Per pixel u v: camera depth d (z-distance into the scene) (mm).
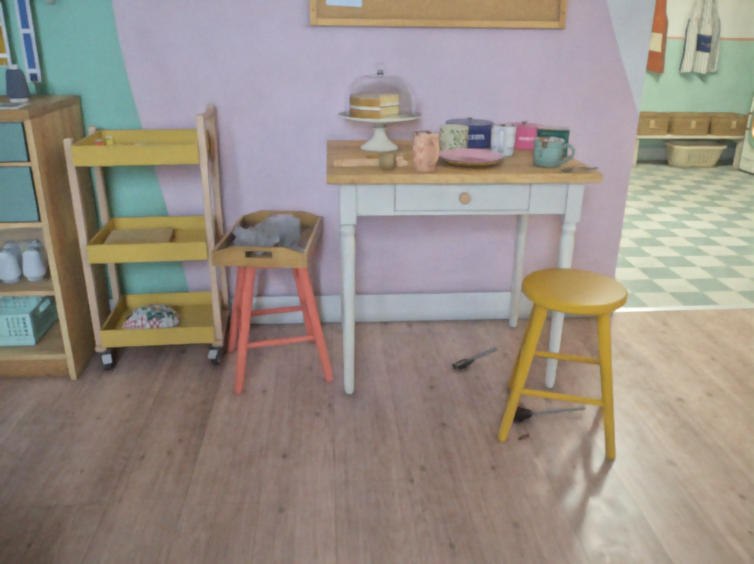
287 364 2351
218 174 2384
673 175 5418
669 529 1593
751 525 1606
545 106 2435
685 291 3037
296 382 2234
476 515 1636
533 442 1926
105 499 1674
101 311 2484
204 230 2468
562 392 2190
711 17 5520
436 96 2394
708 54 5609
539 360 2398
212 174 2369
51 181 2052
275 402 2115
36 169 1962
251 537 1558
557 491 1723
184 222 2458
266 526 1593
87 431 1952
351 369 2127
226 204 2484
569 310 1752
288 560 1492
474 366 2352
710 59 5689
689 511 1653
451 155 2053
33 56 2183
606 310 1752
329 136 2419
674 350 2481
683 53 5652
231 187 2462
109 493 1696
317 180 2476
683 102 5841
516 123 2327
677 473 1795
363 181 1856
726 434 1969
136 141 2330
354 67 2336
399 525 1601
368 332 2601
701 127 5588
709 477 1779
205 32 2258
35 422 1991
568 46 2362
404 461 1837
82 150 2012
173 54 2276
